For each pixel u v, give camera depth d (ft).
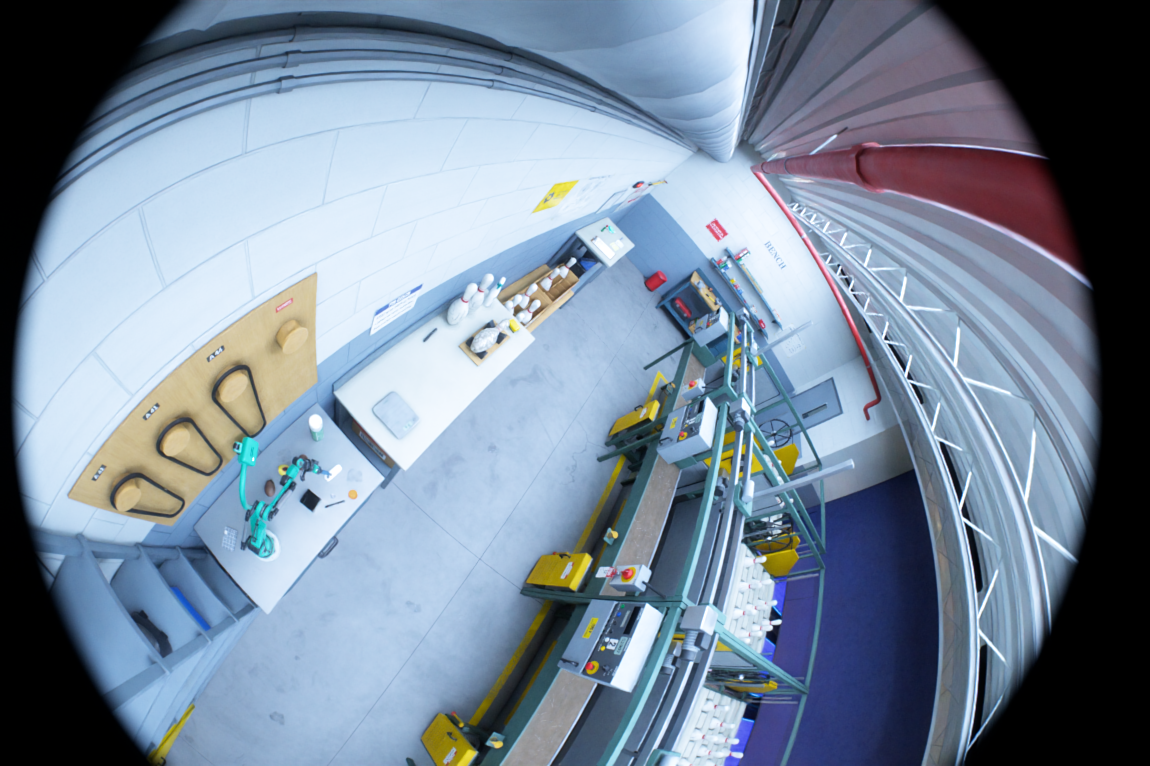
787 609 11.982
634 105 4.203
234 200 1.068
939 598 3.292
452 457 8.603
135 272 0.635
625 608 4.520
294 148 1.181
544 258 11.382
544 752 4.079
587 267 13.381
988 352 1.484
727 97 1.460
